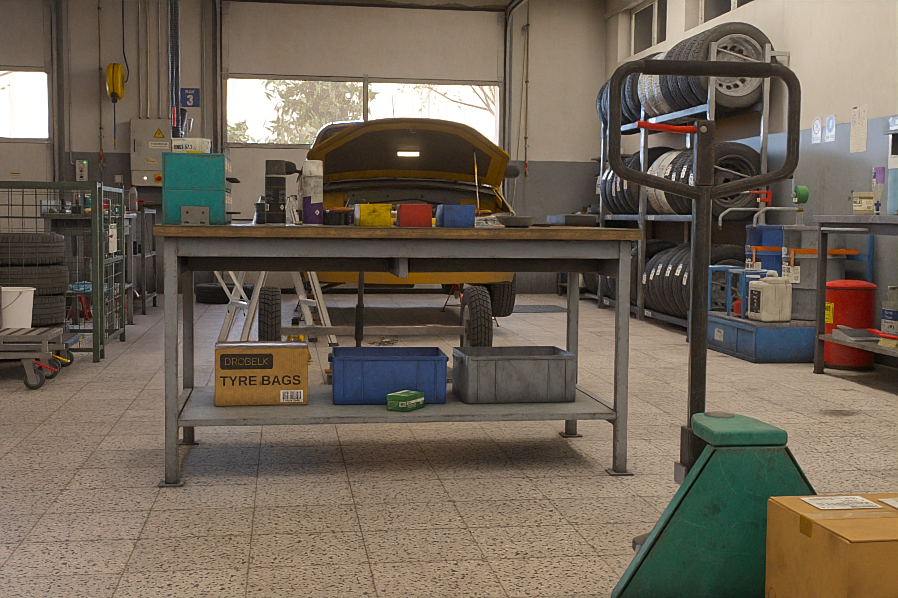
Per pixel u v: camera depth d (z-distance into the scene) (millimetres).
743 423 2319
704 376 2513
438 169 8541
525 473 3964
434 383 4065
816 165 7901
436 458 4192
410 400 3918
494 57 12800
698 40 8359
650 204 9908
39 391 5664
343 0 12558
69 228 7773
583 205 13129
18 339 5691
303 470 3976
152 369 6485
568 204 13102
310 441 4482
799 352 7064
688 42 8622
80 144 12265
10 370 6396
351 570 2870
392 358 4039
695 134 2488
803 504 2109
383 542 3116
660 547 2233
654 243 9938
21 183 6634
